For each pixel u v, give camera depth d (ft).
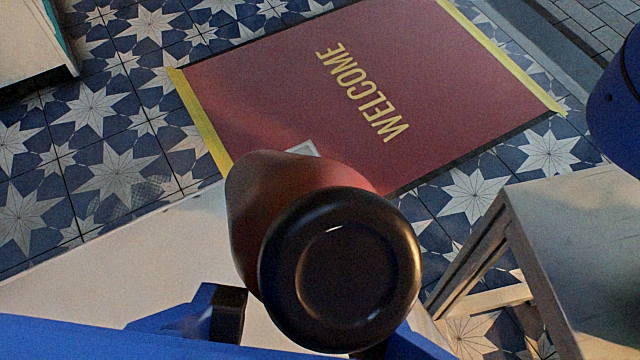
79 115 4.896
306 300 0.339
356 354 0.434
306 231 0.333
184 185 4.449
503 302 3.408
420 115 4.881
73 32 5.574
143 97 5.024
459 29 5.571
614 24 5.679
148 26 5.616
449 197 4.386
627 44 1.155
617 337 1.560
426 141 4.705
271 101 4.978
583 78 5.192
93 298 1.426
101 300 1.423
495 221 2.044
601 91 1.285
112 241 1.526
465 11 5.768
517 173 4.527
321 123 4.824
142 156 4.623
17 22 4.321
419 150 4.647
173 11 5.758
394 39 5.477
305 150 1.717
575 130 4.805
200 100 4.982
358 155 4.615
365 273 0.348
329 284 0.342
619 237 1.755
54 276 1.461
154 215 1.576
